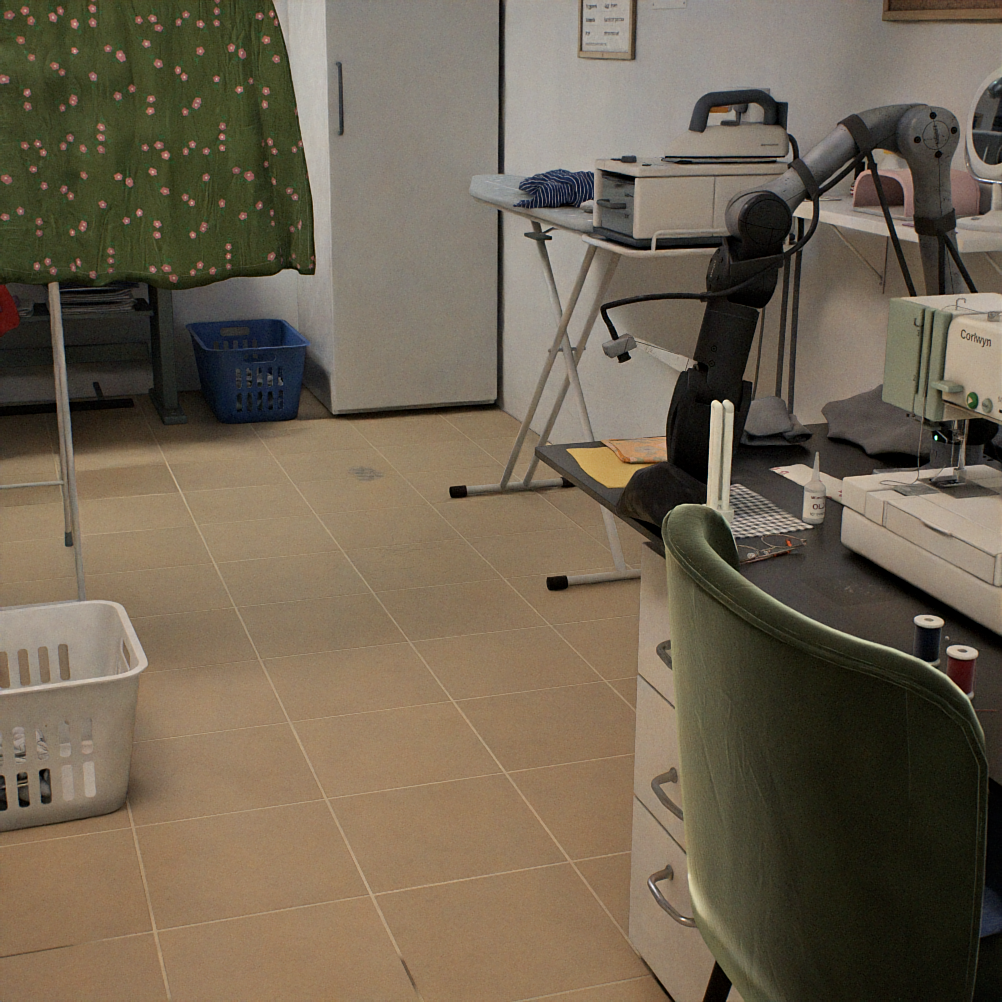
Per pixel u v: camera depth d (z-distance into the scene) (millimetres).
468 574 3849
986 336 1558
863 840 1204
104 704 2563
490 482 4645
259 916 2348
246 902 2386
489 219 5336
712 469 1787
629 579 3801
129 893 2409
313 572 3857
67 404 3094
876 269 3146
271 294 5809
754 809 1323
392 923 2332
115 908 2368
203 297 5732
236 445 5051
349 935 2300
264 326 5765
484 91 5207
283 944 2276
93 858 2511
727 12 3664
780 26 3432
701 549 1395
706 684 1377
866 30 3106
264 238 2620
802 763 1235
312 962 2232
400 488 4578
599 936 2300
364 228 5206
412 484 4620
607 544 4082
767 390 3635
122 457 4900
